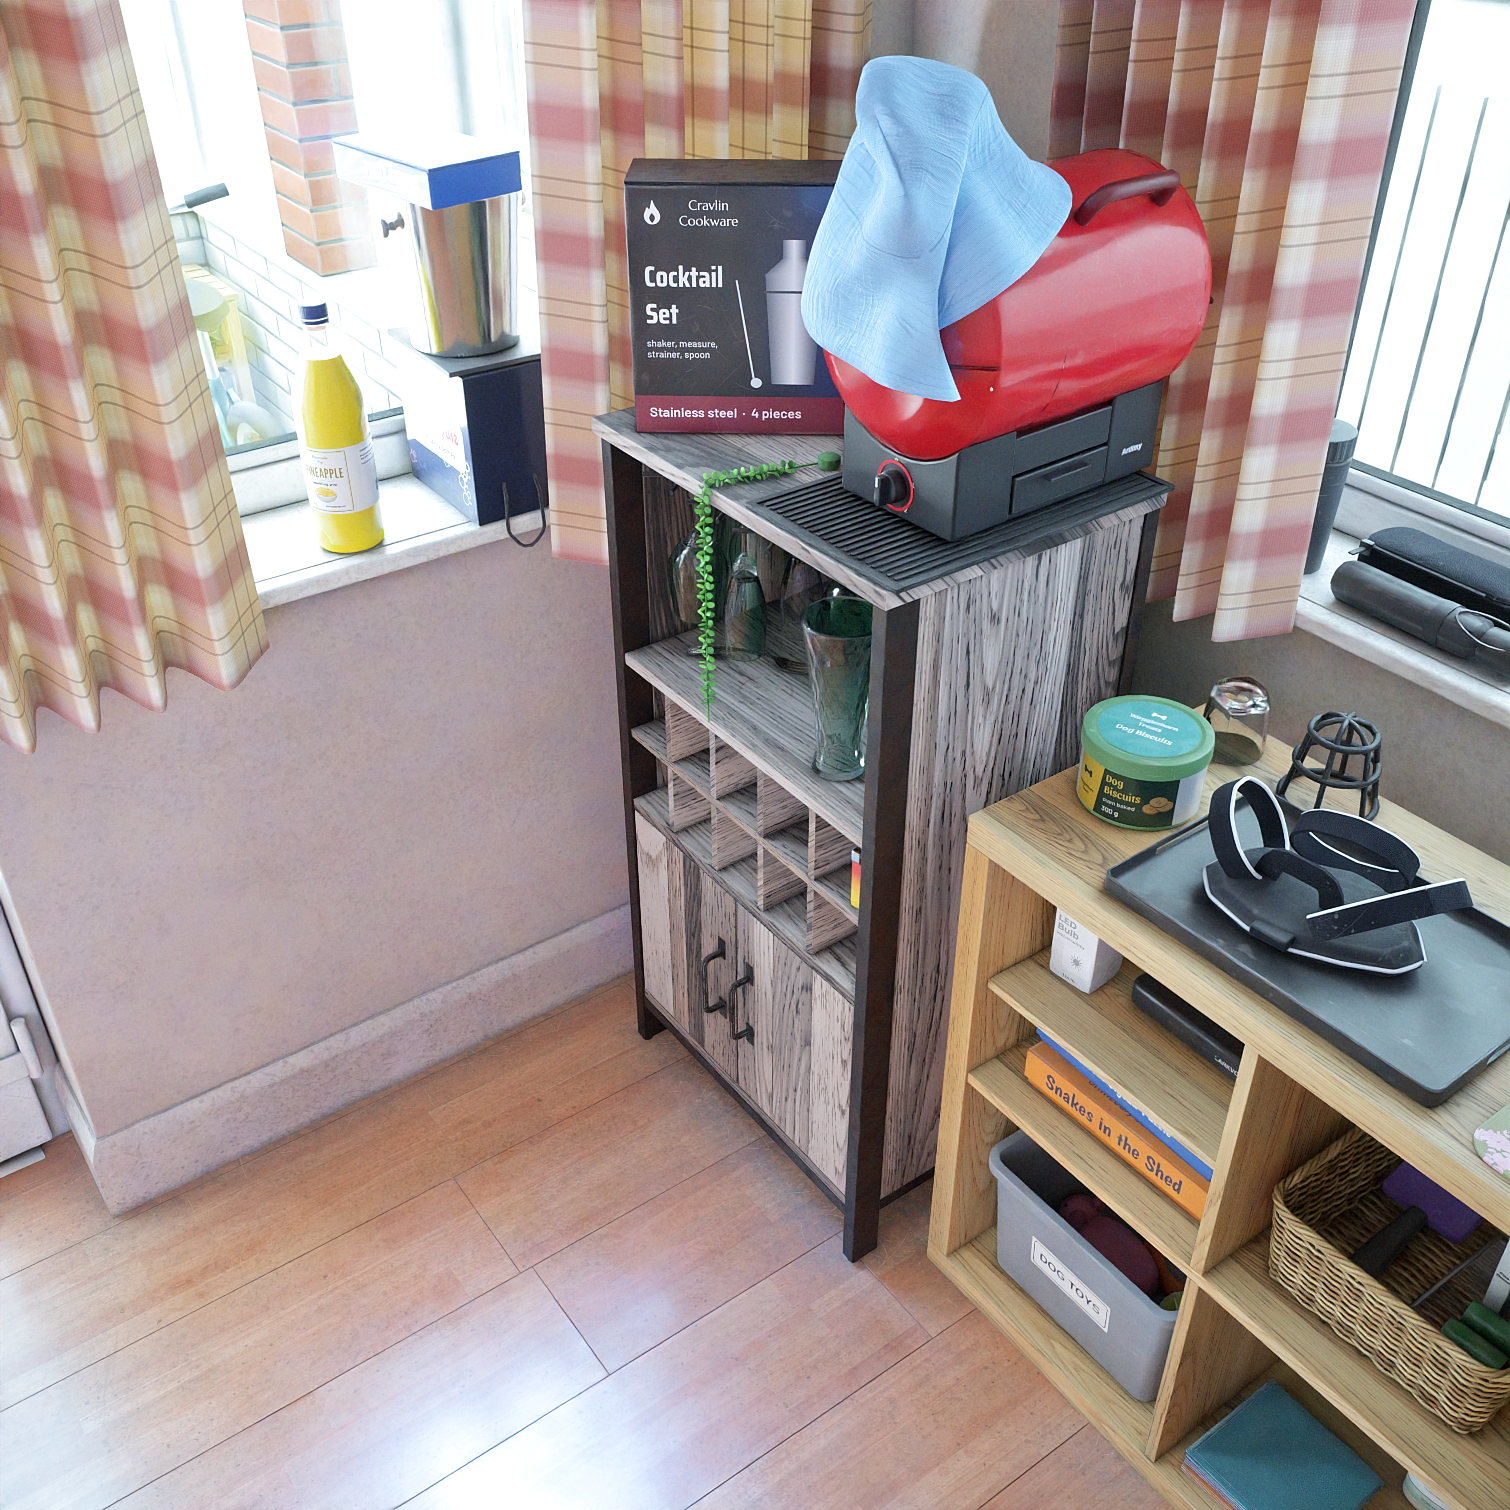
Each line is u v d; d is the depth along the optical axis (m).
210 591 1.660
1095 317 1.436
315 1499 1.786
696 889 2.058
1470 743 1.692
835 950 1.866
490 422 1.883
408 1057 2.314
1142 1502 1.782
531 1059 2.366
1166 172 1.441
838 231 1.413
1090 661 1.733
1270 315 1.563
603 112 1.730
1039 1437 1.849
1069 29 1.662
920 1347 1.950
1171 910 1.503
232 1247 2.078
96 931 1.912
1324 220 1.515
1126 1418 1.831
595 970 2.475
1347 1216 1.644
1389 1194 1.643
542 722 2.187
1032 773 1.768
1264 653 1.887
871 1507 1.777
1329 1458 1.747
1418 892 1.362
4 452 1.470
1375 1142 1.640
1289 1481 1.727
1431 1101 1.293
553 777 2.248
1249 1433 1.775
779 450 1.744
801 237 1.653
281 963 2.108
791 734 1.835
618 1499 1.785
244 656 1.750
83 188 1.431
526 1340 1.959
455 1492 1.793
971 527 1.522
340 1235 2.094
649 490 1.895
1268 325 1.569
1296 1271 1.539
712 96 1.760
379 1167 2.191
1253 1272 1.594
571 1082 2.326
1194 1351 1.686
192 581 1.655
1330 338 1.593
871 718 1.567
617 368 1.901
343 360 1.778
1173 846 1.586
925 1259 2.060
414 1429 1.858
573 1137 2.237
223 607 1.688
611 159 1.753
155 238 1.491
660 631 2.014
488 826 2.217
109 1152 2.066
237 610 1.724
